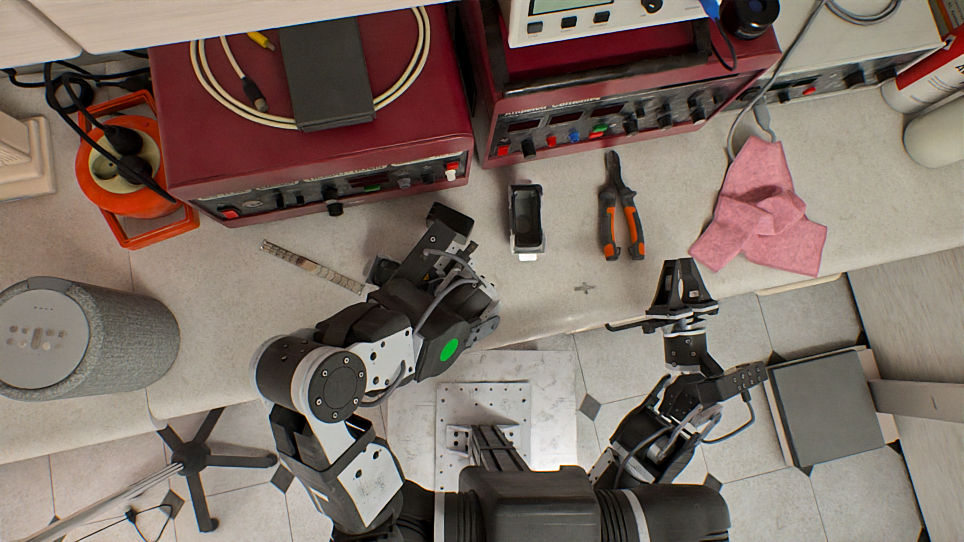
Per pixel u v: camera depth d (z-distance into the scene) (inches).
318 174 26.70
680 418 28.61
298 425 17.89
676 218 34.84
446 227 24.09
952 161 35.17
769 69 30.63
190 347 31.54
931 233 35.93
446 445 47.60
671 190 35.11
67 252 31.87
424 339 19.12
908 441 68.18
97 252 31.99
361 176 28.64
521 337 33.41
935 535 67.00
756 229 33.43
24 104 33.03
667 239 34.58
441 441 47.93
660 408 29.39
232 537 62.95
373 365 17.42
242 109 25.41
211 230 32.65
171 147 24.90
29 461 62.68
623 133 33.19
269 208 30.65
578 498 19.42
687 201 35.07
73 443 30.68
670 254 34.44
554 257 33.88
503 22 25.22
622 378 68.96
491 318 22.60
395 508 19.39
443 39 26.75
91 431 30.55
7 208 32.01
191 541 62.59
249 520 63.36
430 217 30.95
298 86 24.30
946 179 36.61
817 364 67.45
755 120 36.29
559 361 50.14
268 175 25.49
